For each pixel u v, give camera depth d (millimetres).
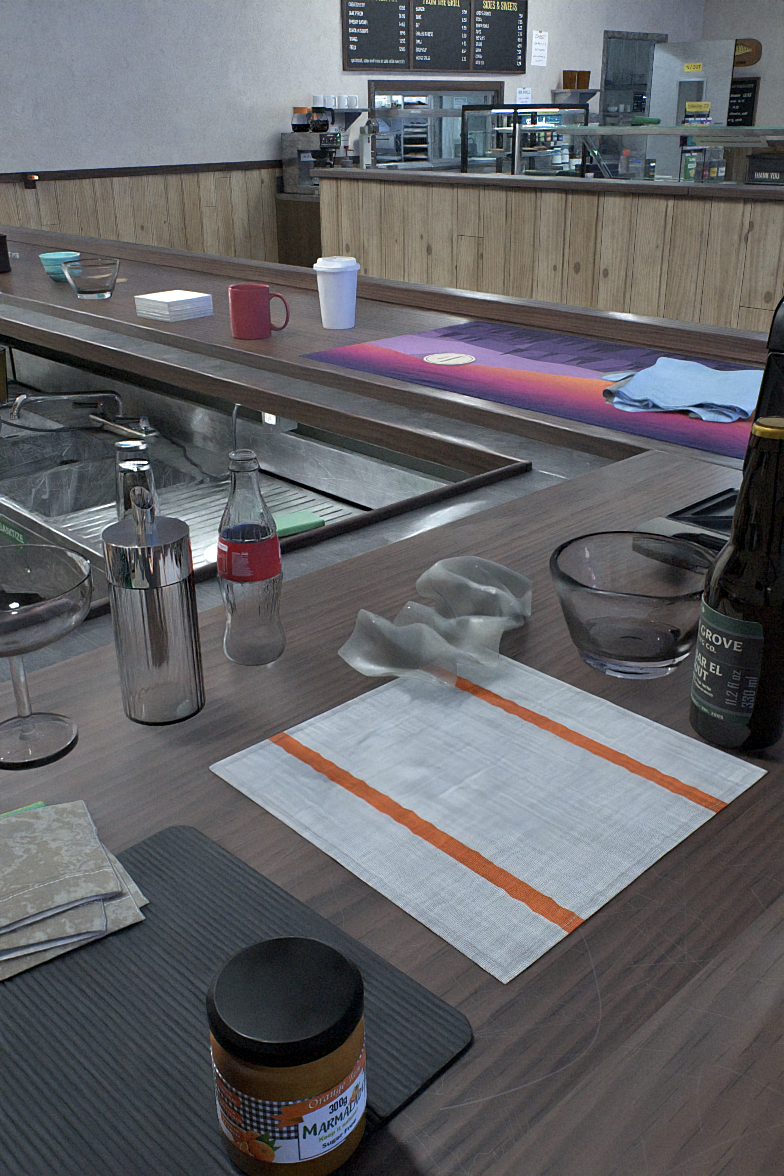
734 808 689
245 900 610
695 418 1546
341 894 618
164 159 7520
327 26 8117
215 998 438
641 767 731
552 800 697
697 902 608
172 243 7752
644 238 3631
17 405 2432
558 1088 494
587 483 1288
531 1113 482
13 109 6723
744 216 3351
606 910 603
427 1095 491
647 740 762
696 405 1564
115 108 7171
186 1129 473
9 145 6770
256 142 7986
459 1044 514
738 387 1616
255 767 737
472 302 2365
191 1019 530
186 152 7620
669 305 3635
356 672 862
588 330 2126
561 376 1798
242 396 1864
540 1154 450
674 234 3545
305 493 2238
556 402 1640
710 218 3436
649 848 651
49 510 2390
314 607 976
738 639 714
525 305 2278
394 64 8623
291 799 702
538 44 9689
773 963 537
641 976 557
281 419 2190
